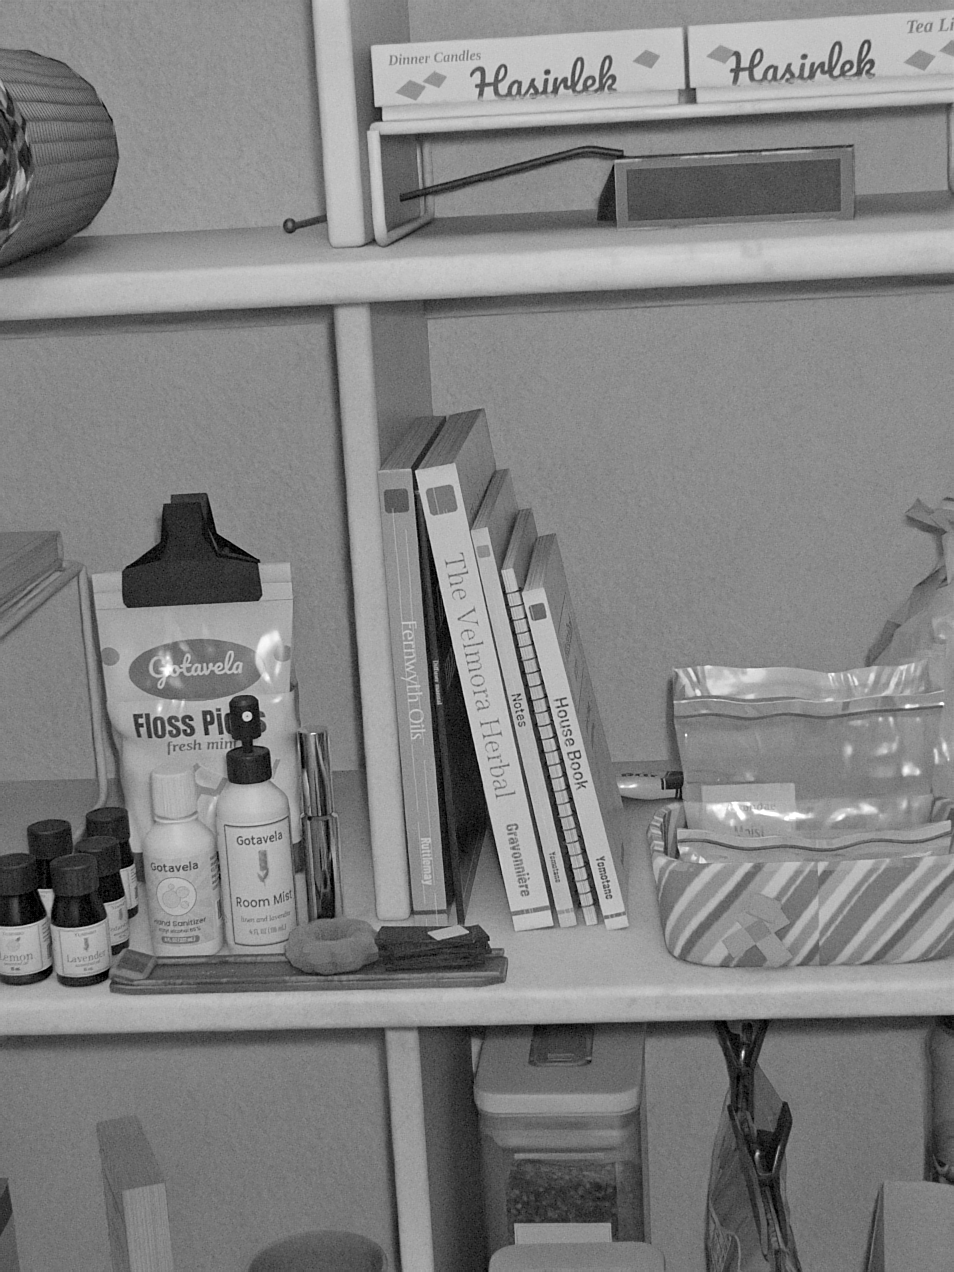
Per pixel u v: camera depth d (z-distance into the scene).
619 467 1.429
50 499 1.463
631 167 1.123
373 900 1.240
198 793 1.268
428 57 1.099
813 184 1.108
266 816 1.142
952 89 1.064
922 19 1.072
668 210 1.124
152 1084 1.558
